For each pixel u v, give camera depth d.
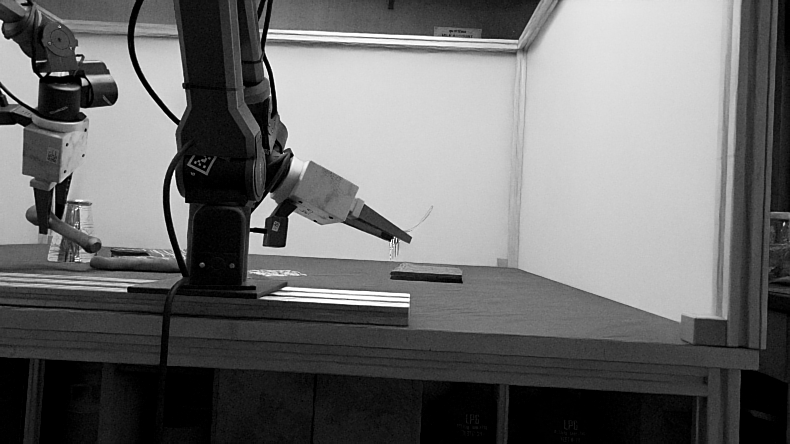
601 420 2.059
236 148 0.550
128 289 0.518
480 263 1.661
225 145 0.548
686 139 0.656
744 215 0.512
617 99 0.887
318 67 1.690
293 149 1.684
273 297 0.538
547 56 1.386
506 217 1.664
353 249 1.671
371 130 1.681
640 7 0.814
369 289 0.836
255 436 1.729
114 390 1.770
